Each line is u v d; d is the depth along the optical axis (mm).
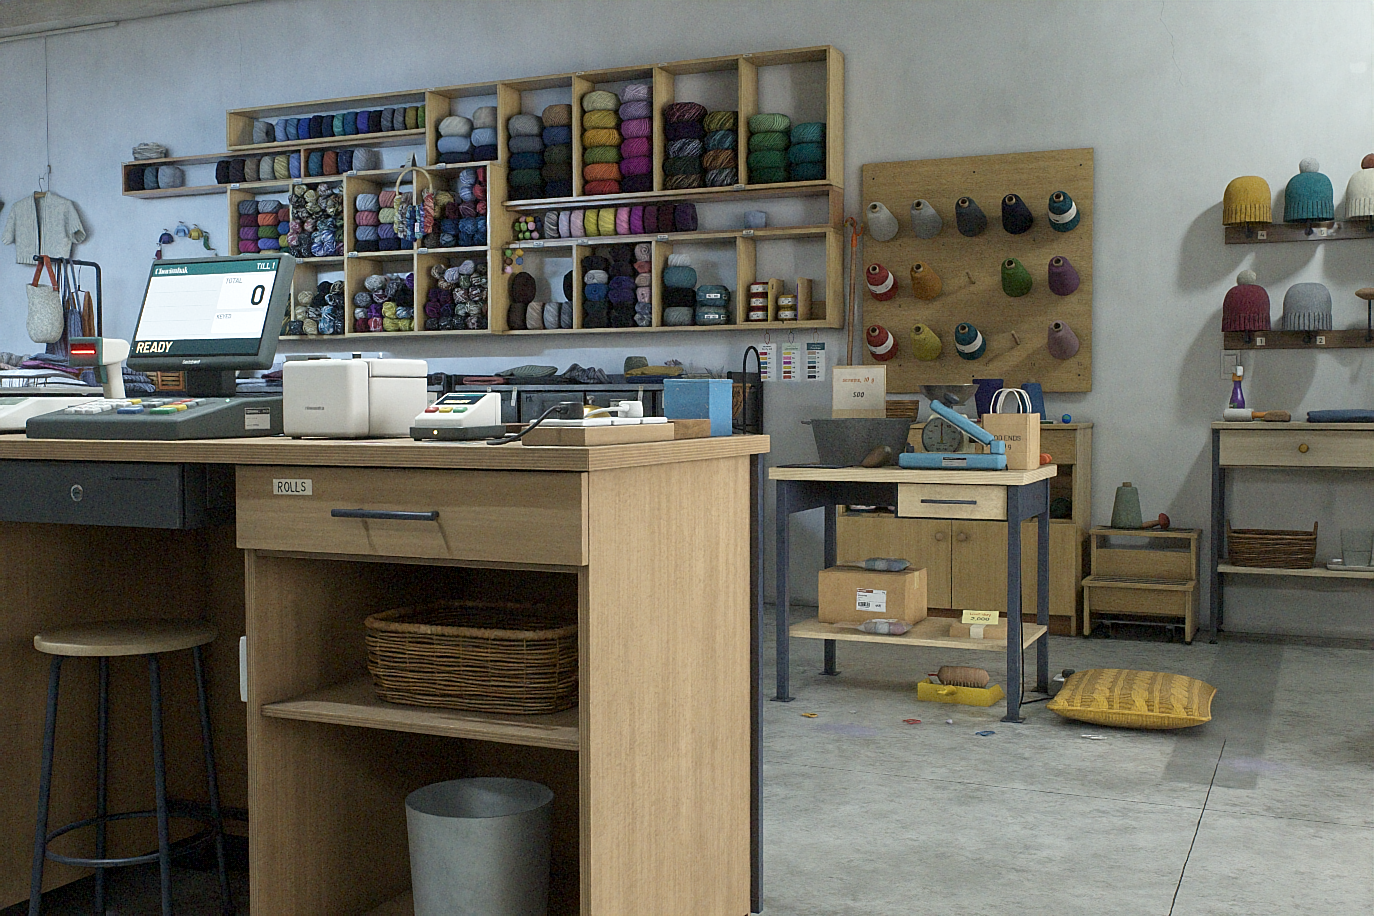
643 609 2081
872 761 3806
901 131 6371
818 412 6579
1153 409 5975
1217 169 5839
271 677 2203
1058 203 5892
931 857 3014
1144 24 5934
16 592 2518
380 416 2287
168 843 2411
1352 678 4899
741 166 6476
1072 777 3641
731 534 2381
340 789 2361
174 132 8086
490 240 6915
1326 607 5732
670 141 6744
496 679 2107
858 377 4950
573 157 6826
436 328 7139
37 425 2352
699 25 6750
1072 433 5725
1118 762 3789
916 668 5101
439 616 2615
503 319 7033
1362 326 5641
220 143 7954
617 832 2015
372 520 2047
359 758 2406
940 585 5968
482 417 2217
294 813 2257
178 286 2547
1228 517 5870
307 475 2092
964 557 5922
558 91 7071
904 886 2837
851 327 6435
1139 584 5591
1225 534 5878
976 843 3107
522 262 6954
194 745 2917
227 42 7908
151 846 2815
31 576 2547
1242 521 5849
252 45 7837
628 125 6705
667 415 2411
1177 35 5883
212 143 7977
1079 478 5801
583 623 1935
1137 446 6007
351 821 2388
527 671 2091
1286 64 5719
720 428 2398
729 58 6480
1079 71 6048
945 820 3276
